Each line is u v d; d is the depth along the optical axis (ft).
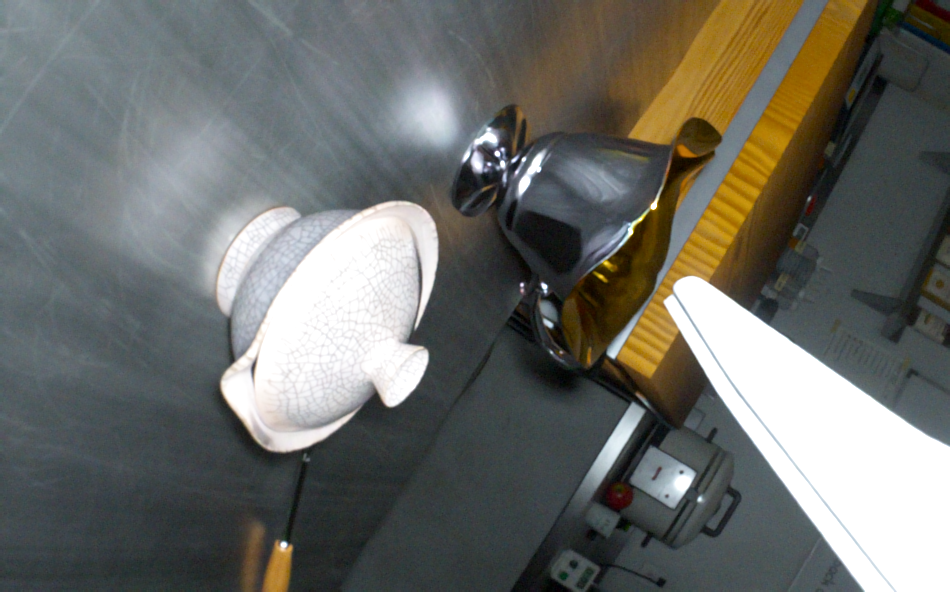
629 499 5.863
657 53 2.071
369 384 0.921
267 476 1.235
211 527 1.114
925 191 8.513
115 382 0.769
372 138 1.081
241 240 0.891
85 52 0.547
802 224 8.103
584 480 5.310
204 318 0.897
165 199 0.740
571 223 1.293
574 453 7.818
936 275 7.671
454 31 1.133
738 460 7.699
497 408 8.011
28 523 0.670
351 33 0.914
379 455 1.690
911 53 7.959
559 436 7.884
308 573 1.603
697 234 2.167
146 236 0.734
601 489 5.555
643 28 1.872
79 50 0.539
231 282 0.884
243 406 0.799
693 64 2.458
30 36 0.478
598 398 7.993
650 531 6.212
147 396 0.839
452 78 1.201
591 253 1.253
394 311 0.911
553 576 5.401
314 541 1.557
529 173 1.355
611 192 1.264
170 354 0.856
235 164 0.829
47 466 0.686
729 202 2.187
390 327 0.910
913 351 7.939
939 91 8.221
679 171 1.483
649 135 2.397
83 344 0.693
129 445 0.834
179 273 0.815
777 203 2.916
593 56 1.683
